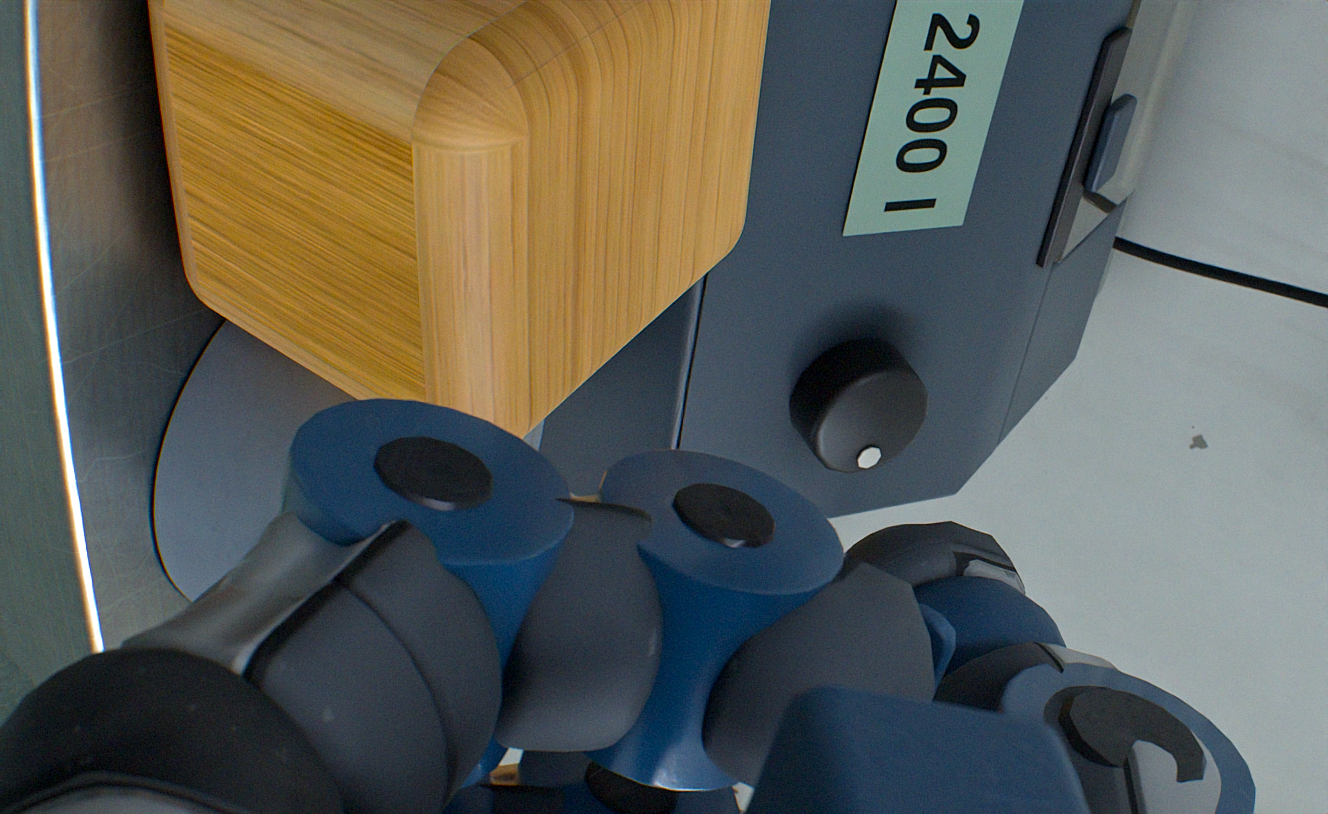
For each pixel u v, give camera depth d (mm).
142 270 324
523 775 139
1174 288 896
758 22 332
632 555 124
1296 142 829
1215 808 145
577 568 120
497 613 115
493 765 125
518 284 290
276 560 106
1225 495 942
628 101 298
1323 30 796
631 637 122
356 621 99
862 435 485
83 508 334
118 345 326
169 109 293
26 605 365
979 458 564
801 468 508
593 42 281
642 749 130
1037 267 521
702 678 127
